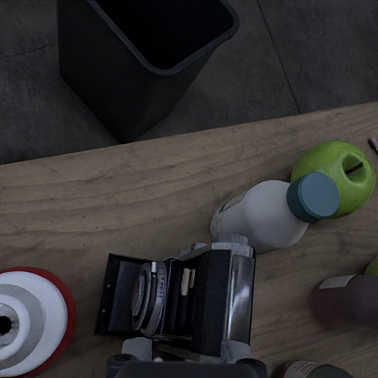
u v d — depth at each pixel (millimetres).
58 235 342
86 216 354
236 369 91
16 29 1319
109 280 320
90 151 373
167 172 391
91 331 329
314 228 428
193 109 1456
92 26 943
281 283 398
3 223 330
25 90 1273
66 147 1265
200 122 1450
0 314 177
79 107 1316
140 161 385
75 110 1308
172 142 402
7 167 344
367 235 449
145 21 1216
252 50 1624
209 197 398
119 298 321
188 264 345
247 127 436
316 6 1820
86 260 344
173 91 1108
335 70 1746
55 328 229
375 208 463
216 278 255
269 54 1648
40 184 349
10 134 1220
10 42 1300
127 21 1276
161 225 374
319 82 1696
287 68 1659
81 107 1318
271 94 1593
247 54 1610
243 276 252
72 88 1305
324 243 427
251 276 256
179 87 1122
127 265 330
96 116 1311
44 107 1277
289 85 1642
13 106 1246
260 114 1548
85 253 345
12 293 162
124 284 325
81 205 355
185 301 277
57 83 1314
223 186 407
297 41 1720
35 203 343
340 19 1848
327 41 1780
